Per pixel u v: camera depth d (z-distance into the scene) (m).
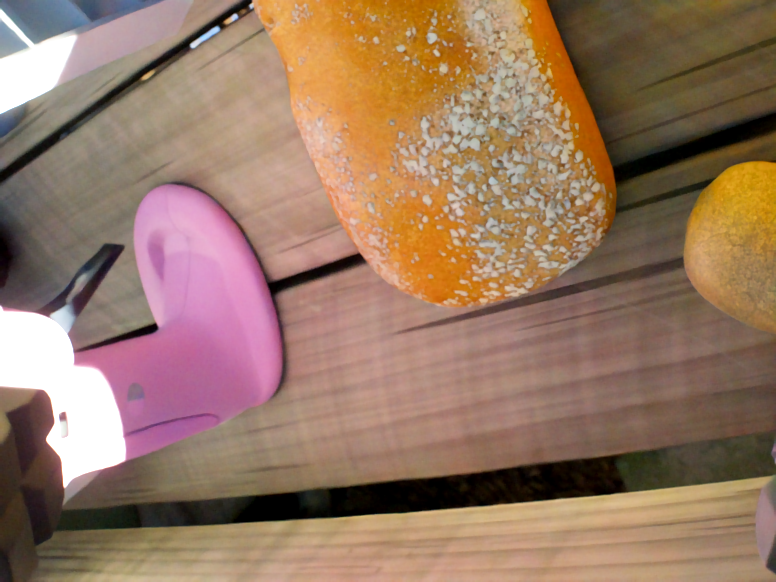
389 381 0.374
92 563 0.532
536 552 0.328
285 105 0.335
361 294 0.359
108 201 0.416
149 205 0.388
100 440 0.343
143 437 0.361
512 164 0.253
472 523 0.369
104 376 0.345
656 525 0.305
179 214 0.378
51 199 0.440
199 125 0.362
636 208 0.280
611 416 0.323
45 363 0.323
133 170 0.397
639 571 0.288
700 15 0.242
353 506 1.789
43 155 0.428
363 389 0.384
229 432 0.451
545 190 0.257
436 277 0.284
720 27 0.240
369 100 0.256
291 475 0.441
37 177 0.438
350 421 0.398
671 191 0.271
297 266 0.371
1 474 0.087
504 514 0.363
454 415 0.364
